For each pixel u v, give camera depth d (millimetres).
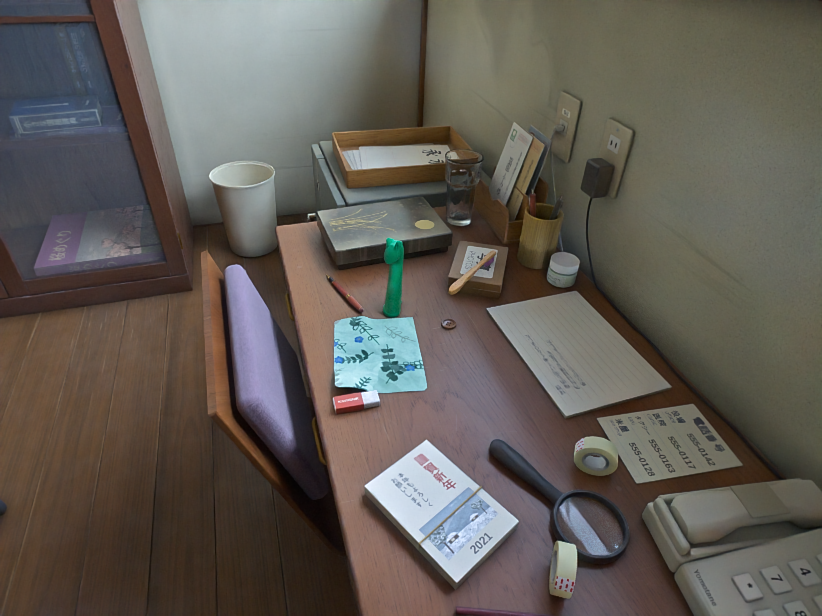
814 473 722
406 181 1376
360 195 1322
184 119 1778
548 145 1111
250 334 845
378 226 1134
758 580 567
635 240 989
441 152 1530
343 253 1057
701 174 821
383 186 1367
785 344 732
